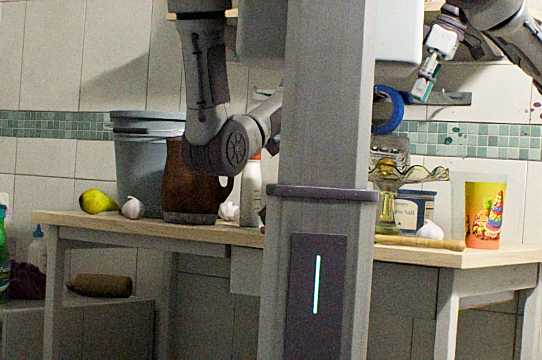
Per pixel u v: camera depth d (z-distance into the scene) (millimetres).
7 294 2718
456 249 1992
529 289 2341
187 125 1925
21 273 2827
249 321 2838
